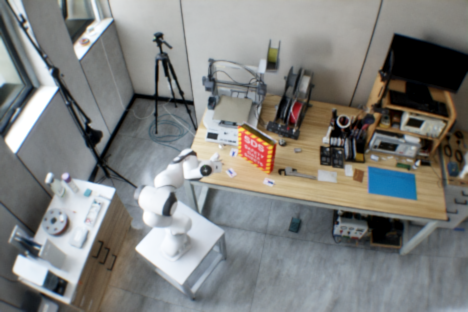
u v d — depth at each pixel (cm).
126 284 245.8
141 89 361.0
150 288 244.6
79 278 189.7
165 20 280.8
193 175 186.6
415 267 248.1
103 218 216.8
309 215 282.9
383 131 218.1
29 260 191.8
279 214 284.1
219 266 256.6
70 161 265.2
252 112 244.8
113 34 295.7
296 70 245.3
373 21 196.5
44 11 193.0
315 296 239.7
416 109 196.1
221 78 268.4
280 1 202.2
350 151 223.8
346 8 194.5
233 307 236.2
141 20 285.0
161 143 332.1
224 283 248.0
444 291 231.1
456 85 194.1
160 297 240.4
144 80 348.5
